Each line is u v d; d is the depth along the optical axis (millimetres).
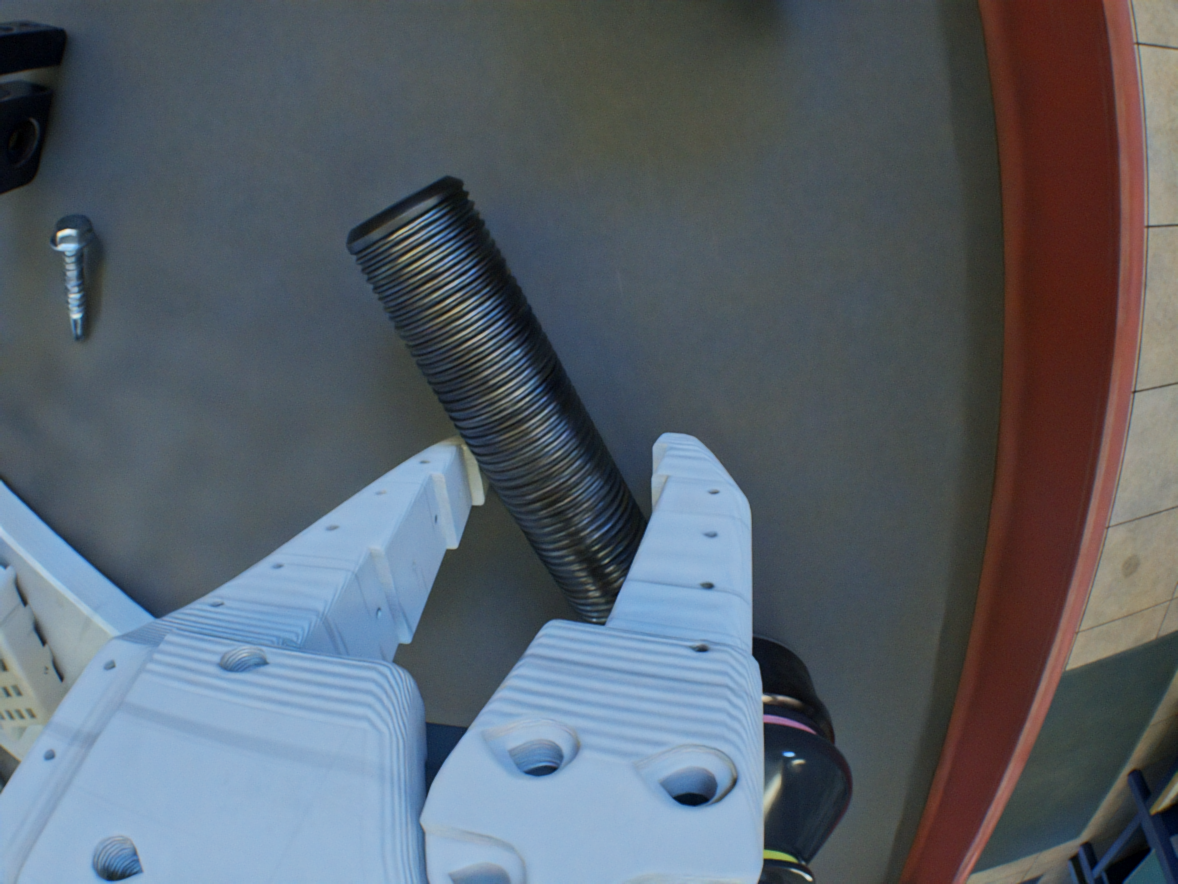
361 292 115
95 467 139
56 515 148
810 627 148
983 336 112
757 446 126
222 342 121
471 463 112
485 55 95
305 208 108
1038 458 113
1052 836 1745
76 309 113
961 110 93
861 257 107
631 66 95
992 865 1825
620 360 119
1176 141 723
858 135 97
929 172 99
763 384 120
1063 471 103
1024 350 112
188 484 139
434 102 99
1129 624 1219
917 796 186
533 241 110
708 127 99
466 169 104
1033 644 120
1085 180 78
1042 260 98
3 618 133
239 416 129
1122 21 57
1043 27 74
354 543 85
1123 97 62
